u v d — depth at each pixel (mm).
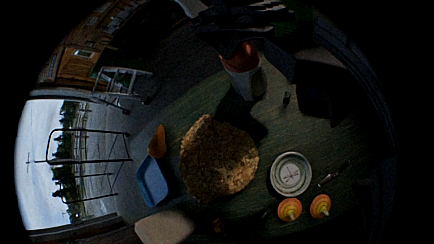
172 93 1108
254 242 615
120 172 1791
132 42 1010
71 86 1108
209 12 54
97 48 811
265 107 247
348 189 147
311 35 281
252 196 276
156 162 428
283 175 232
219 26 64
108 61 871
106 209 2757
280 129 236
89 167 4343
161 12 664
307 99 192
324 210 157
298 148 219
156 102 1235
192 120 345
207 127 266
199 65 938
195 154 287
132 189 1583
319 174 195
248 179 241
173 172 391
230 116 291
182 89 1043
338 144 163
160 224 284
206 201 287
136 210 1587
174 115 379
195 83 969
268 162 255
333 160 174
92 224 1363
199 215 305
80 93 1454
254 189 273
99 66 815
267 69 228
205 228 344
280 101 228
